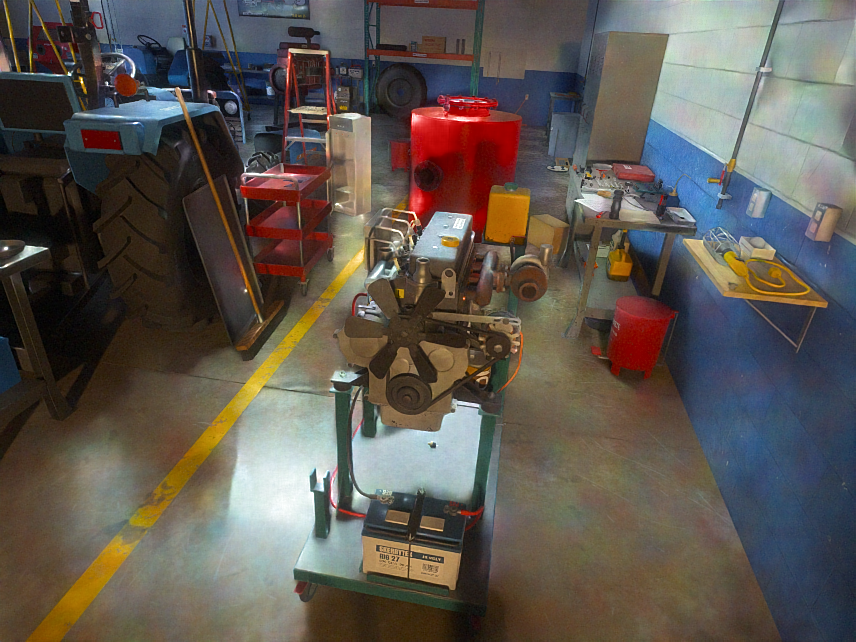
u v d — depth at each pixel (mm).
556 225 4877
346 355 1594
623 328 3018
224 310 3184
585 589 1892
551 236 4867
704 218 2960
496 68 12473
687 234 3001
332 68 12679
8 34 14139
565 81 12362
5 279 2226
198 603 1774
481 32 12098
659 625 1786
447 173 4812
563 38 11984
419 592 1652
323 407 2739
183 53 9916
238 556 1939
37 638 1647
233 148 3542
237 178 3715
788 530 1804
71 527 2014
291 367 3051
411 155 5090
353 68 12388
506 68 12436
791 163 2090
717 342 2576
